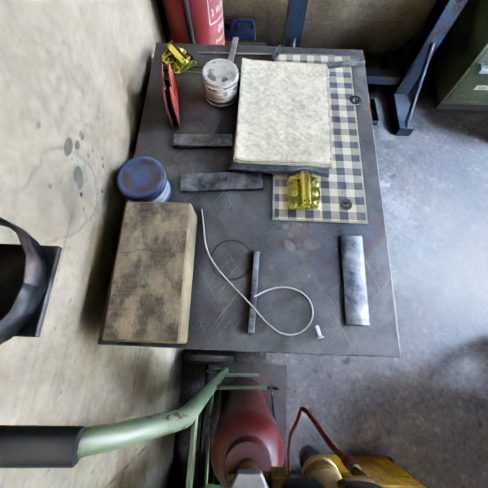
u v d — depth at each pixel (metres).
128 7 0.585
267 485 0.384
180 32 0.767
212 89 0.589
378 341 0.477
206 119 0.622
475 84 1.532
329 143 0.572
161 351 0.925
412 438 1.170
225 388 0.678
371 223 0.545
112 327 0.422
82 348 0.469
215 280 0.510
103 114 0.505
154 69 0.668
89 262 0.481
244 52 0.686
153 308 0.431
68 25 0.401
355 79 0.660
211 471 1.134
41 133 0.358
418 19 1.642
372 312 0.493
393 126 1.661
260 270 0.516
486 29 1.338
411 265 1.403
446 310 1.334
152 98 0.641
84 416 0.483
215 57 0.681
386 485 0.899
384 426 1.184
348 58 0.677
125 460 0.666
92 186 0.480
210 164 0.586
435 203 1.510
